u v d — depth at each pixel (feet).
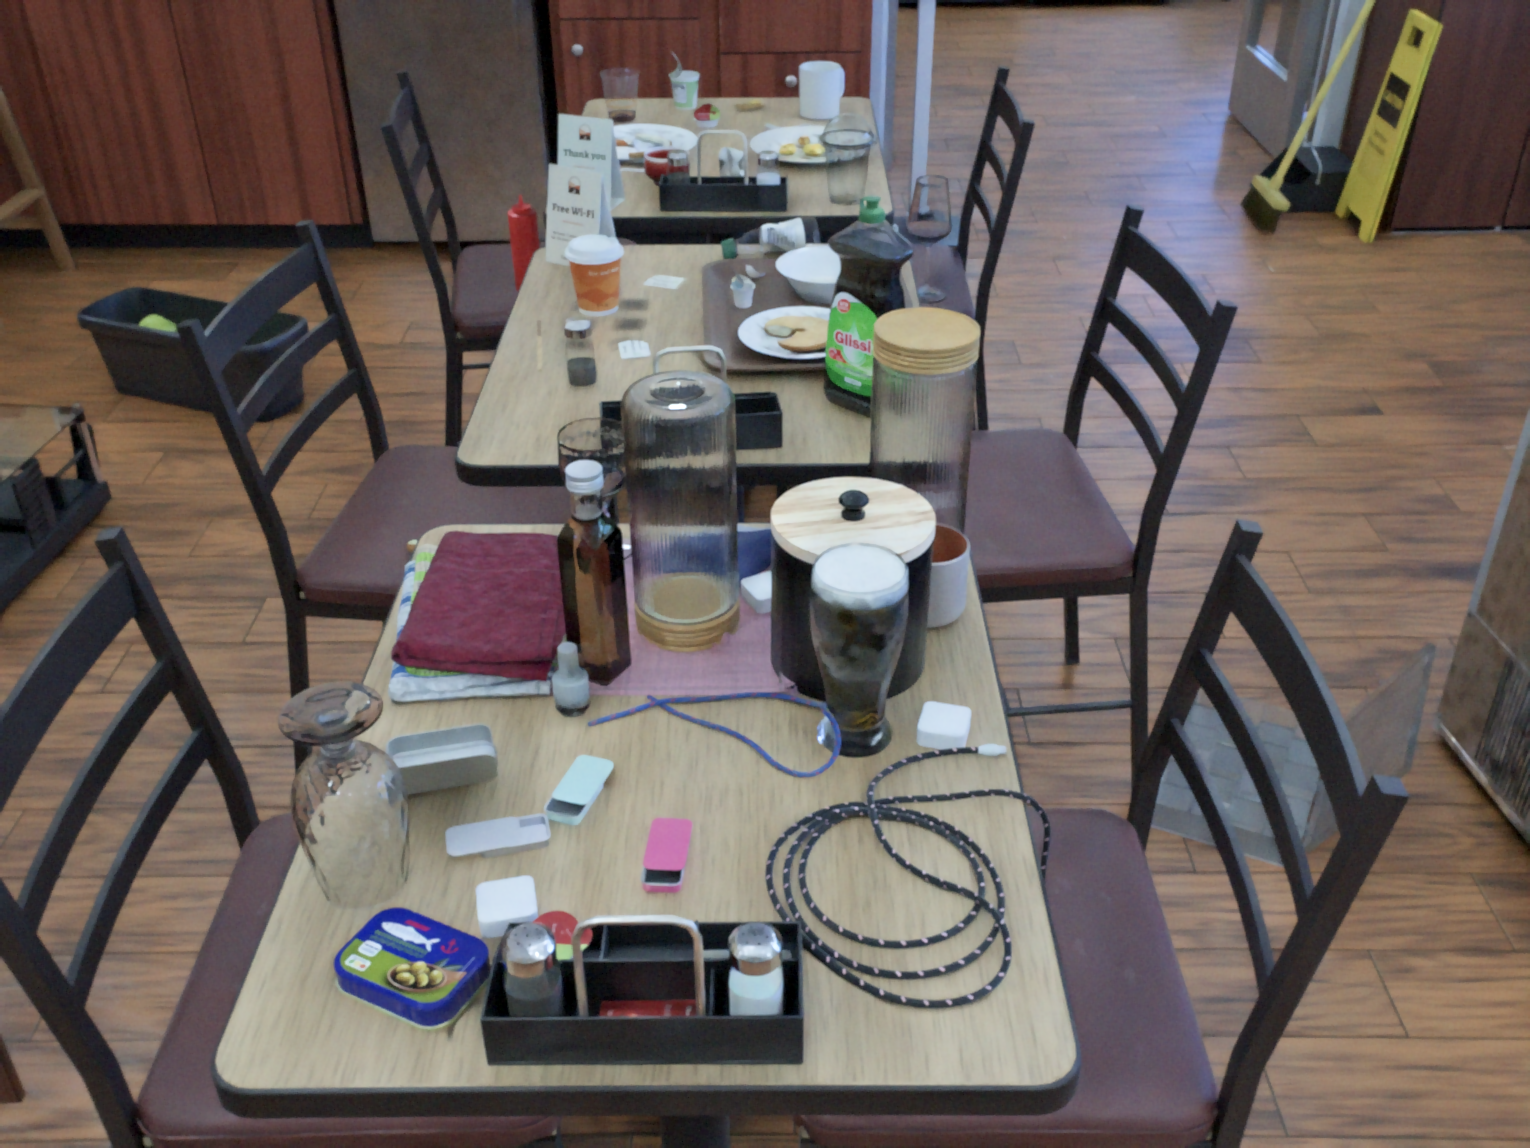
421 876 3.866
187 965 6.817
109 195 14.238
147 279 14.093
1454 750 7.926
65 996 4.027
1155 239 14.808
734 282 7.085
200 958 4.778
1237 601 4.701
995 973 3.570
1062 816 5.288
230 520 10.244
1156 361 6.935
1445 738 8.005
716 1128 5.179
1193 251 14.510
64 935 6.986
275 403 11.484
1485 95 14.083
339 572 6.721
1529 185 14.548
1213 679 4.786
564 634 4.612
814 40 13.419
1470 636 7.709
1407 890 7.155
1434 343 12.582
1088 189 16.154
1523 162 14.426
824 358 6.593
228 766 5.167
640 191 8.626
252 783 7.889
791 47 13.452
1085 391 7.747
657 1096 3.306
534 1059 3.339
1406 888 7.166
